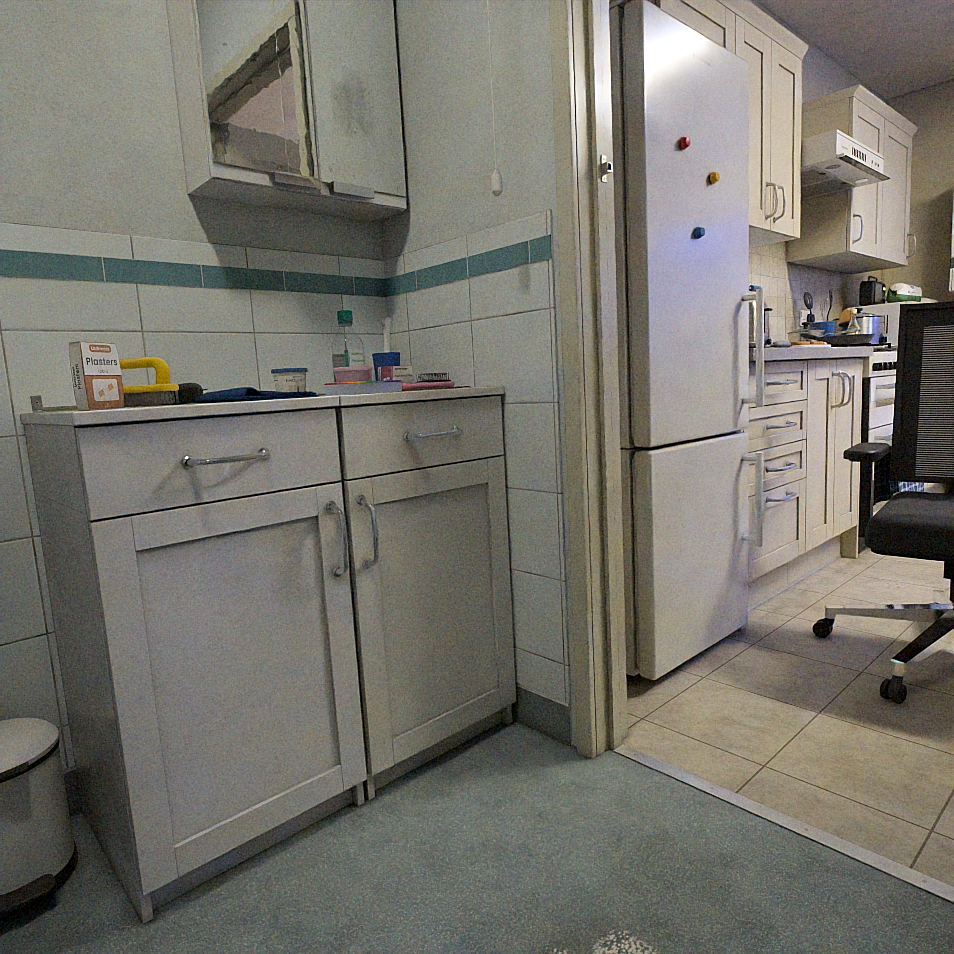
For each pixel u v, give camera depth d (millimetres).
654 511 1697
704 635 1919
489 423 1516
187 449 1065
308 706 1254
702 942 990
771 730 1561
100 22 1332
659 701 1729
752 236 2795
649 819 1271
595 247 1369
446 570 1467
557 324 1408
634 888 1102
